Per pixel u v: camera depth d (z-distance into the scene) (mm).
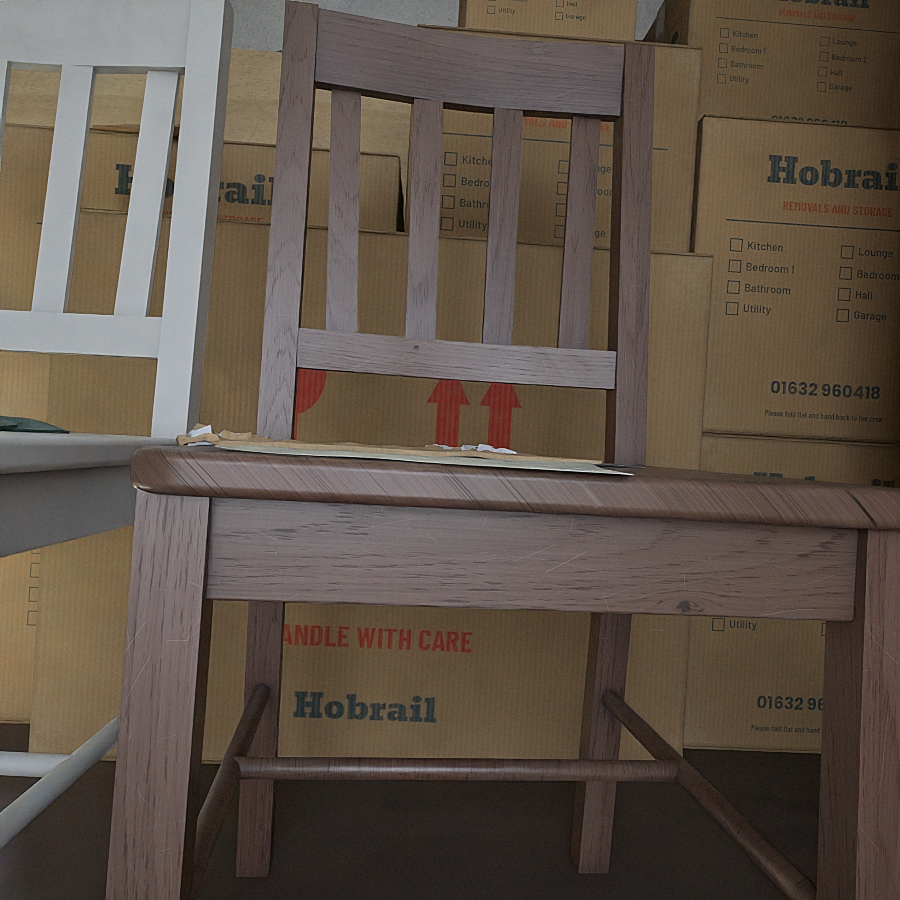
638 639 1117
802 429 1257
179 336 772
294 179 801
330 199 830
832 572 428
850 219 1255
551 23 1378
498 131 862
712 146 1243
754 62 1372
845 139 1252
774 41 1374
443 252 1093
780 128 1248
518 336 1101
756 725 1257
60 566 1073
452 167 1223
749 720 1256
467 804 1011
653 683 1119
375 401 1092
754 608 423
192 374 772
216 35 803
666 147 1236
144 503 375
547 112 870
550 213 1229
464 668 1104
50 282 801
